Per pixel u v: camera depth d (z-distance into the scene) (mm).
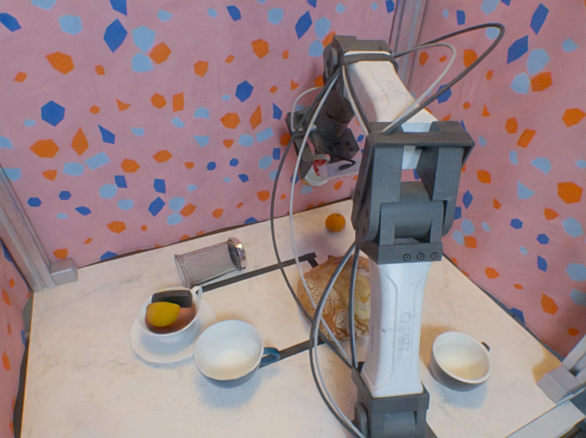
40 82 593
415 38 783
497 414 590
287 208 968
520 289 722
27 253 704
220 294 762
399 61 799
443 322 726
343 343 682
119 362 638
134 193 768
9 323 618
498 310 754
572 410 603
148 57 636
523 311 727
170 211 828
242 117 772
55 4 548
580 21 519
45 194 689
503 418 586
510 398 612
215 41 669
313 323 436
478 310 753
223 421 568
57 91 611
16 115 601
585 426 1375
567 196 599
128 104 662
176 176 788
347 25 756
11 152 627
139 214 801
